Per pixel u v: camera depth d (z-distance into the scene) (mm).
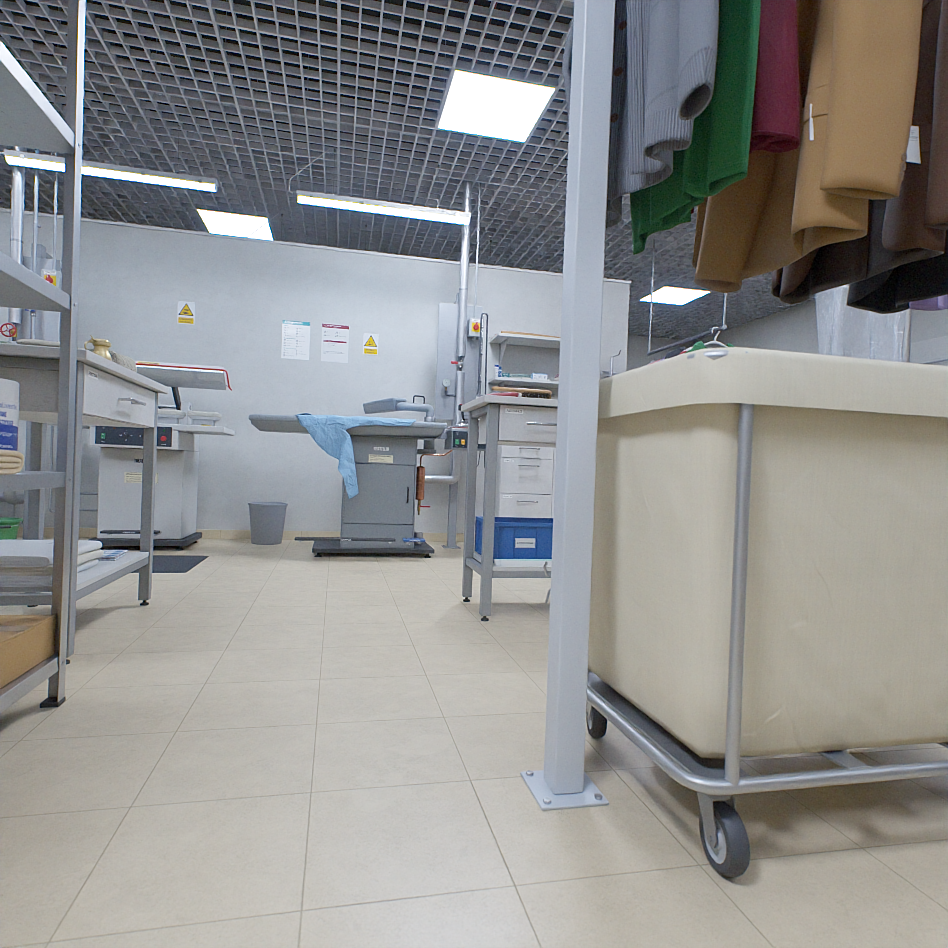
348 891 862
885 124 1015
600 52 1120
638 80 1104
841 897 893
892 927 839
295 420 3773
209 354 4626
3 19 3077
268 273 4708
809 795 1177
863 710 1008
